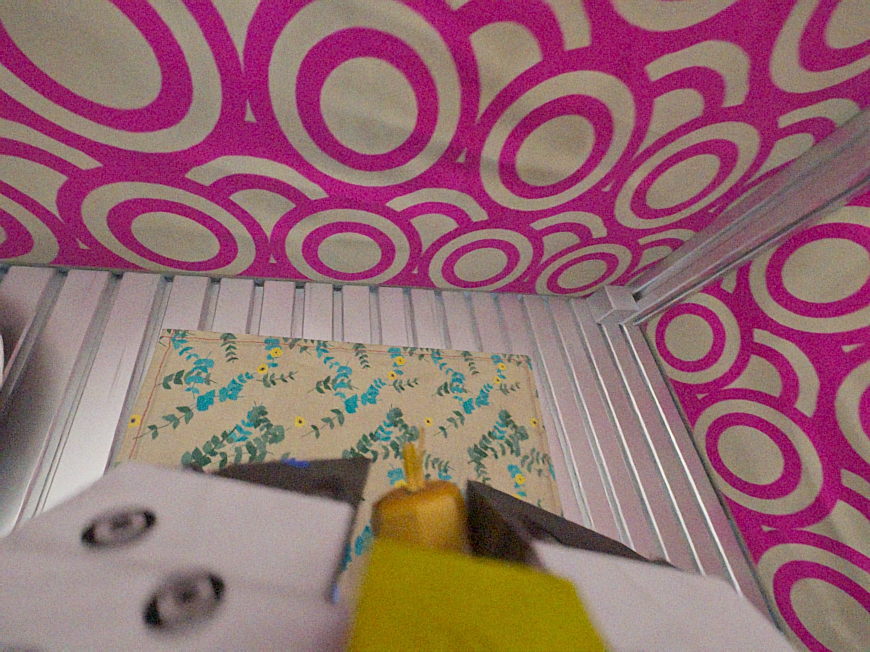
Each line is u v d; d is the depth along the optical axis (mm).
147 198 227
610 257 369
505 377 348
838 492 278
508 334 379
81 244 253
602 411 366
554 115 216
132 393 249
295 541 54
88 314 260
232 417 256
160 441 236
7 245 244
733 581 320
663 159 260
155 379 253
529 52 183
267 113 191
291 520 58
